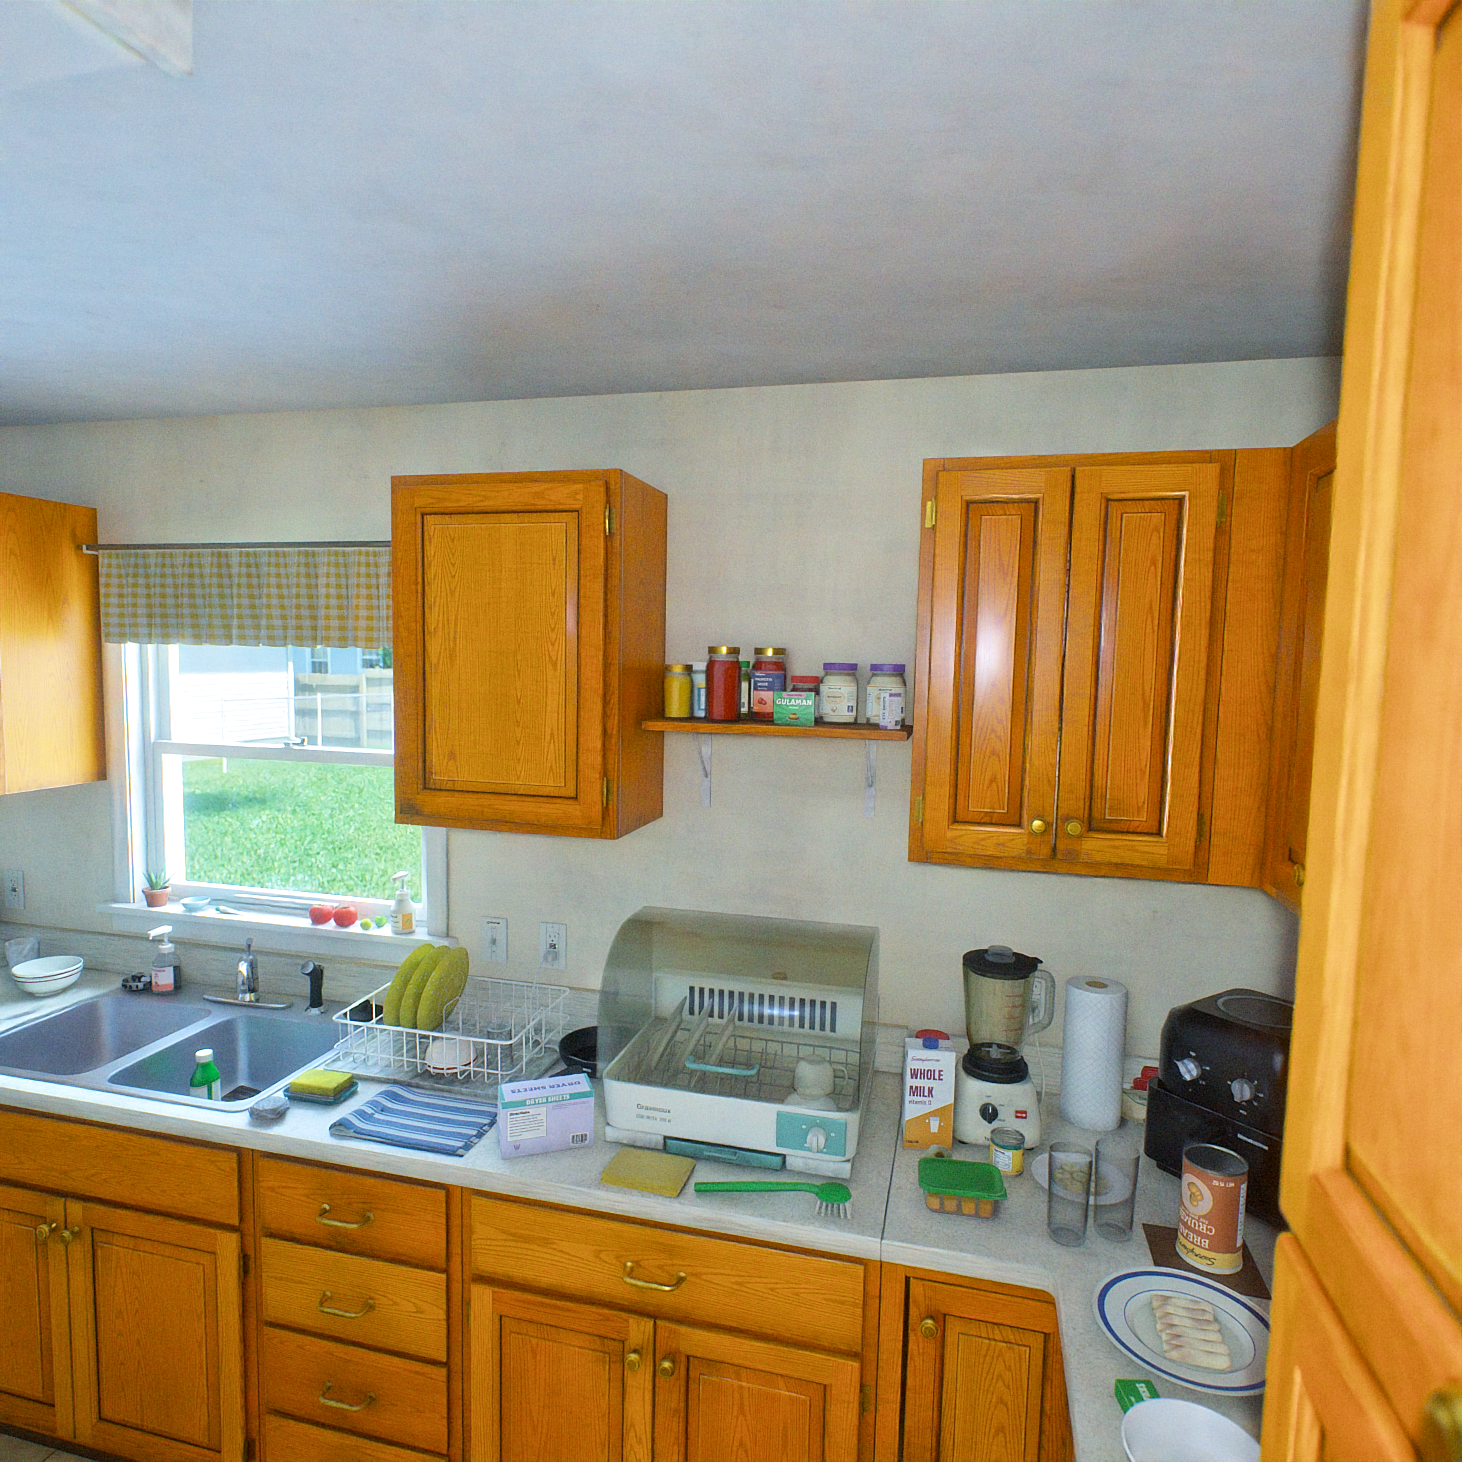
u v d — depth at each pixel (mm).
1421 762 385
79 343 1891
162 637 2475
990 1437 1532
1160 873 1682
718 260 1432
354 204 1275
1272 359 1839
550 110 1044
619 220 1306
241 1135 1821
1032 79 971
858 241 1357
